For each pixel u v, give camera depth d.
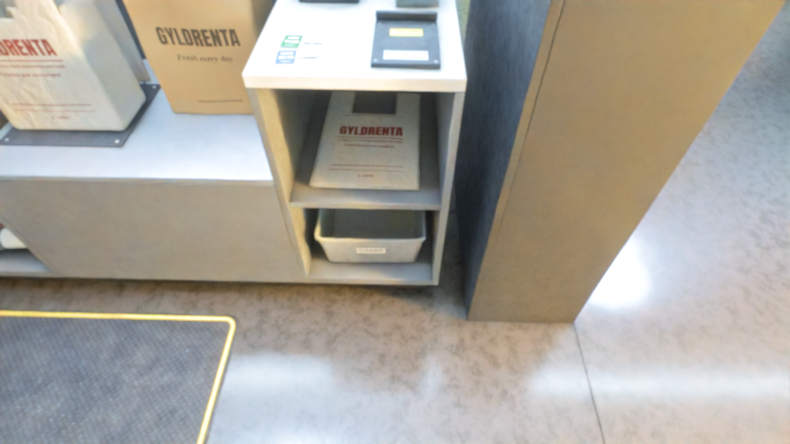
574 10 0.667
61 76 1.035
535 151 0.884
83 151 1.115
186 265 1.347
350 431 1.218
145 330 1.393
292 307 1.468
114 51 1.121
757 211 1.784
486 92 1.166
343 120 1.344
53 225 1.205
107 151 1.116
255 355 1.357
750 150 2.038
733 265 1.605
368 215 1.559
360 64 0.870
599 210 1.017
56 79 1.041
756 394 1.298
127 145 1.133
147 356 1.337
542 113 0.813
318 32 0.954
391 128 1.319
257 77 0.846
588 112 0.810
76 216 1.174
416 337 1.404
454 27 0.978
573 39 0.703
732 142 2.074
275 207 1.135
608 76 0.752
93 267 1.364
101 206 1.142
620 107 0.800
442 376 1.323
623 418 1.250
